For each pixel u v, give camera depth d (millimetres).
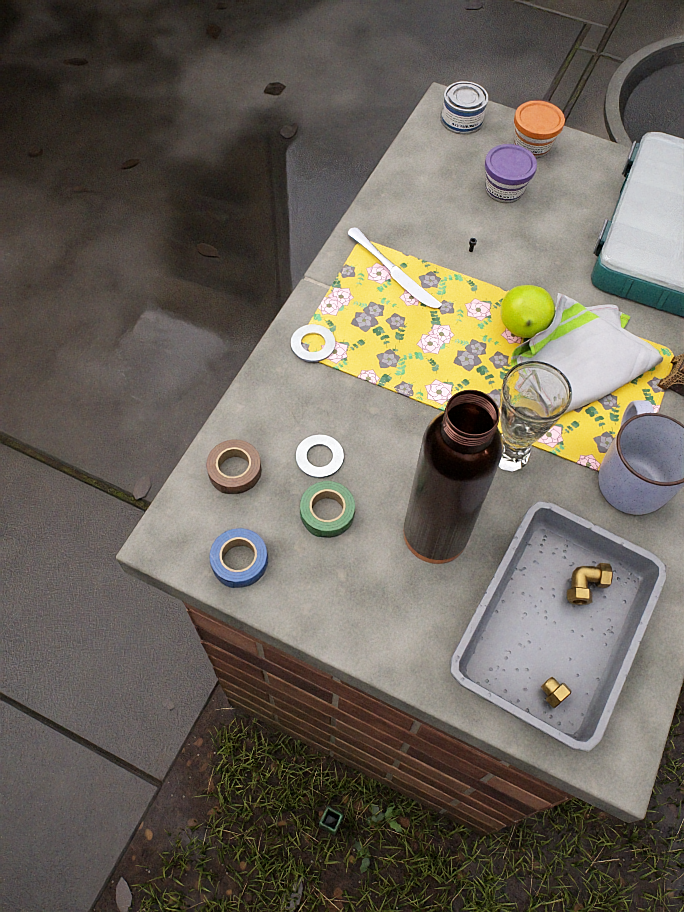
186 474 954
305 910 1443
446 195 1179
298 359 1035
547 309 1004
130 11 2648
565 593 892
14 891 1445
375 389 1016
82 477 1844
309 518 910
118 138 2365
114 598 1706
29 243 2166
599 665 855
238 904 1430
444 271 1107
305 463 959
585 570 881
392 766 1348
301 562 905
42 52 2540
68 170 2298
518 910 1440
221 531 920
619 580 901
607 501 950
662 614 886
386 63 2554
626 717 833
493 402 704
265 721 1562
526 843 1498
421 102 1274
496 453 726
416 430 989
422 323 1064
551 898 1461
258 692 1347
